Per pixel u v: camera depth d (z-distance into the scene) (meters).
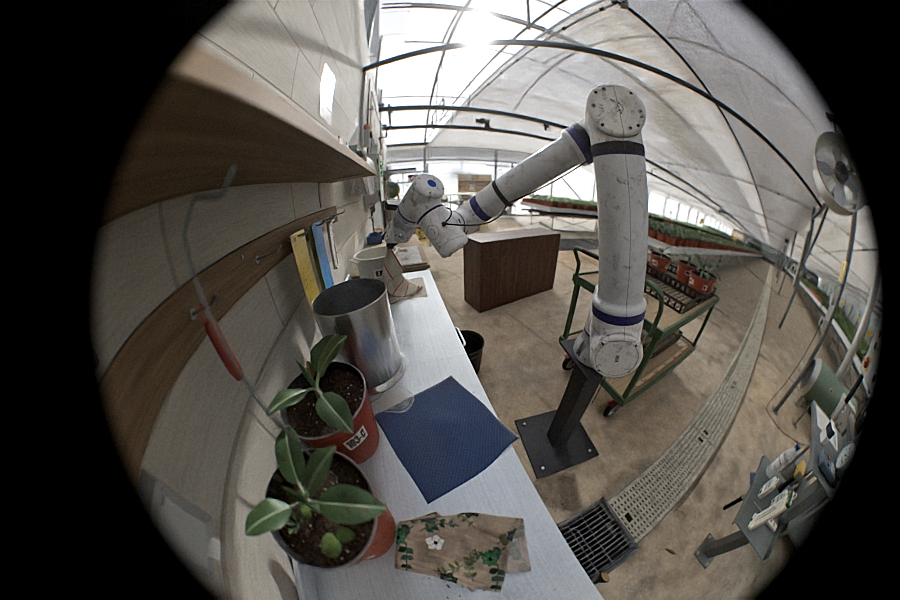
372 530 0.170
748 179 2.149
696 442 0.990
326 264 0.674
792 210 1.582
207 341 0.161
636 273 0.466
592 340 0.605
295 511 0.153
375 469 0.357
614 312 0.517
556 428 1.126
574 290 1.444
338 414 0.283
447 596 0.153
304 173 0.381
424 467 0.377
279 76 0.206
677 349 1.473
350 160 0.382
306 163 0.285
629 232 0.428
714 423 1.064
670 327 0.873
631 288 0.484
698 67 0.536
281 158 0.194
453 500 0.321
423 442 0.428
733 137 1.215
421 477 0.357
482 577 0.188
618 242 0.452
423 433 0.447
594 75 1.439
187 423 0.080
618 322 0.520
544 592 0.156
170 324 0.083
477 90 2.270
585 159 0.515
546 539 0.249
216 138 0.053
